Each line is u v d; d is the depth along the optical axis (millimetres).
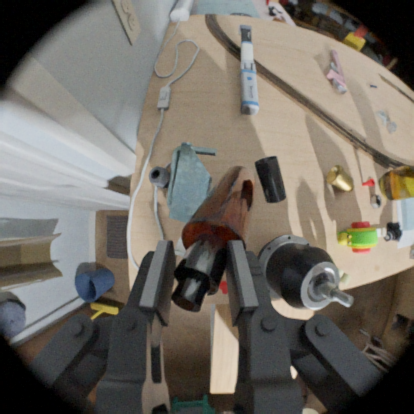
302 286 138
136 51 210
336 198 273
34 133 111
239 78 298
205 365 1198
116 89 189
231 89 295
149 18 206
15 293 453
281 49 311
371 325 1179
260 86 296
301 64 305
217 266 71
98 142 167
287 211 272
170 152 283
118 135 221
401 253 258
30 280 511
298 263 154
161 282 55
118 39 148
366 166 279
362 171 277
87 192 492
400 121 294
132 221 273
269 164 143
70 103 108
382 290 1220
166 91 277
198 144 284
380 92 304
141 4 154
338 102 294
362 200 272
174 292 61
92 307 975
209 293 72
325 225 269
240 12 501
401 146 285
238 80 297
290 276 154
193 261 69
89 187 415
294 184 276
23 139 113
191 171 227
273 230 269
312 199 273
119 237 1311
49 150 158
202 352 1214
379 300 1209
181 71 302
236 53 299
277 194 156
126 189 435
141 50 226
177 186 236
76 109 118
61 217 920
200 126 287
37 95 67
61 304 803
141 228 272
